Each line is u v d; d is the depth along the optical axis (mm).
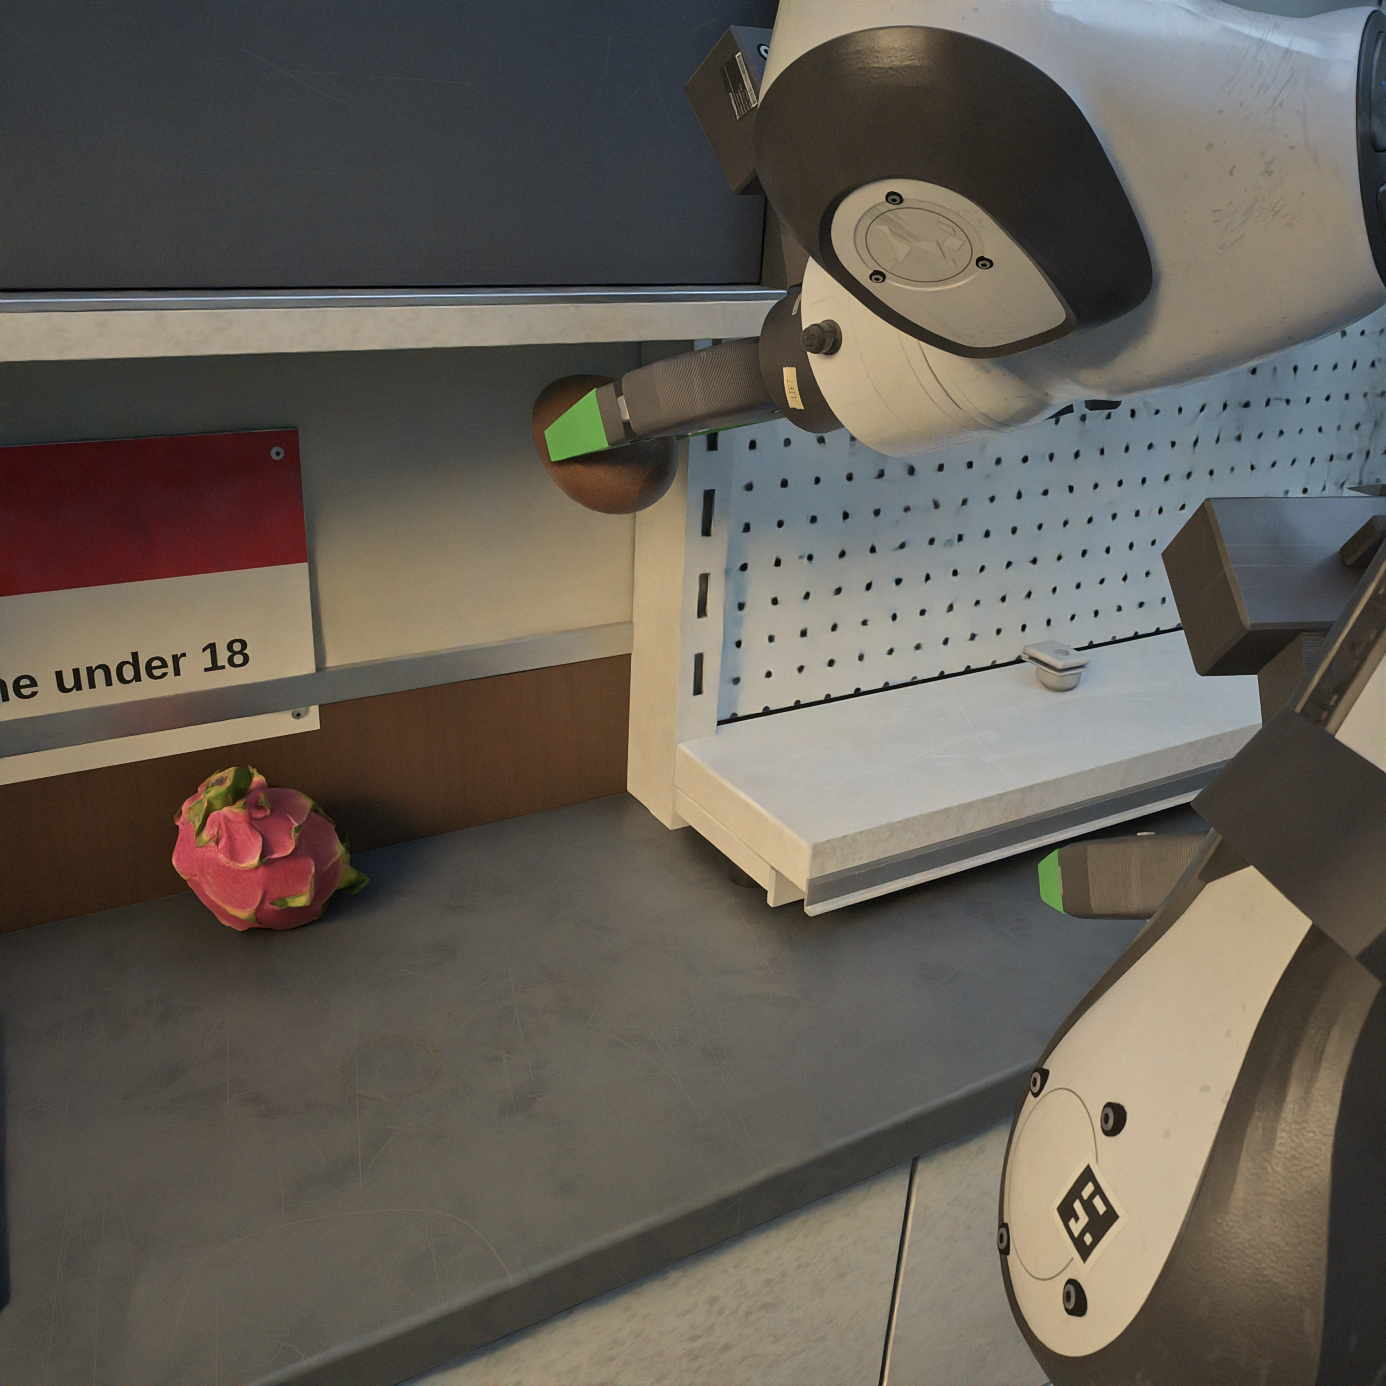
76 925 682
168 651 663
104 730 660
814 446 776
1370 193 309
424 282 505
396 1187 523
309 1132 550
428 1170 533
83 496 615
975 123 288
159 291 457
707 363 471
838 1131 566
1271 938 213
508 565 752
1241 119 303
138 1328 456
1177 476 960
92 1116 552
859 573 832
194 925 688
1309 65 304
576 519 764
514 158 505
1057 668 888
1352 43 306
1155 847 405
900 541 840
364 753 743
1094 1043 241
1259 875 221
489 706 775
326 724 725
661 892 740
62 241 437
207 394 632
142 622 651
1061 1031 263
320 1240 497
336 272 486
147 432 624
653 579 774
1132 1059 228
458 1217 510
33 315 423
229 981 644
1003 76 283
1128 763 792
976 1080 602
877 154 298
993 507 873
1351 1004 195
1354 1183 194
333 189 475
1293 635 372
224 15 437
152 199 446
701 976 667
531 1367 530
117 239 445
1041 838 772
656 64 521
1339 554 381
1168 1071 219
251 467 650
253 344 462
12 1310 461
